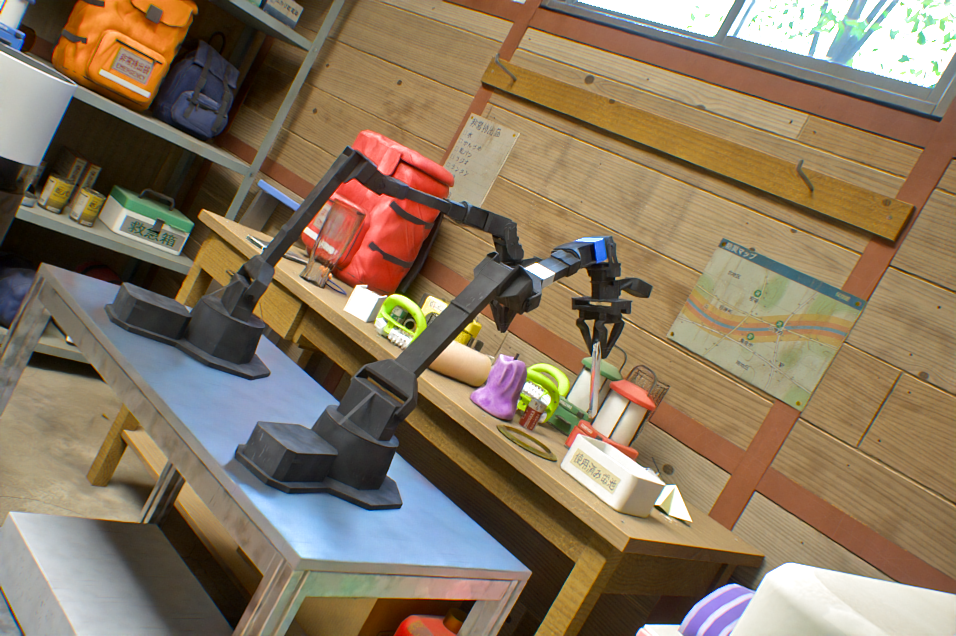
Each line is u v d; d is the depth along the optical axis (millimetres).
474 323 2241
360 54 3084
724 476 1942
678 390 2056
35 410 2684
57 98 1869
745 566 1868
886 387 1784
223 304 1638
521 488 1588
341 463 1303
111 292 1658
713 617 1408
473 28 2771
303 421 1521
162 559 1753
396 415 1331
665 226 2183
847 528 1762
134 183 3386
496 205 2533
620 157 2320
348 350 1947
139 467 2682
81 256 3375
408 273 2537
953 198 1793
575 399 1967
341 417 1346
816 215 1957
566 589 1480
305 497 1212
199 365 1518
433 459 2449
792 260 1967
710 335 2034
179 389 1357
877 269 1847
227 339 1577
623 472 1515
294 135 3203
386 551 1181
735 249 2048
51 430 2615
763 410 1924
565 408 1969
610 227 2281
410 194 1682
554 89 2476
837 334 1862
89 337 1449
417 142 2798
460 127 2694
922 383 1746
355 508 1268
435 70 2829
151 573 1687
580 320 1759
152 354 1446
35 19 2935
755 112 2110
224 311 1596
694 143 2162
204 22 3296
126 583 1615
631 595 2004
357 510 1265
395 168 2354
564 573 2120
